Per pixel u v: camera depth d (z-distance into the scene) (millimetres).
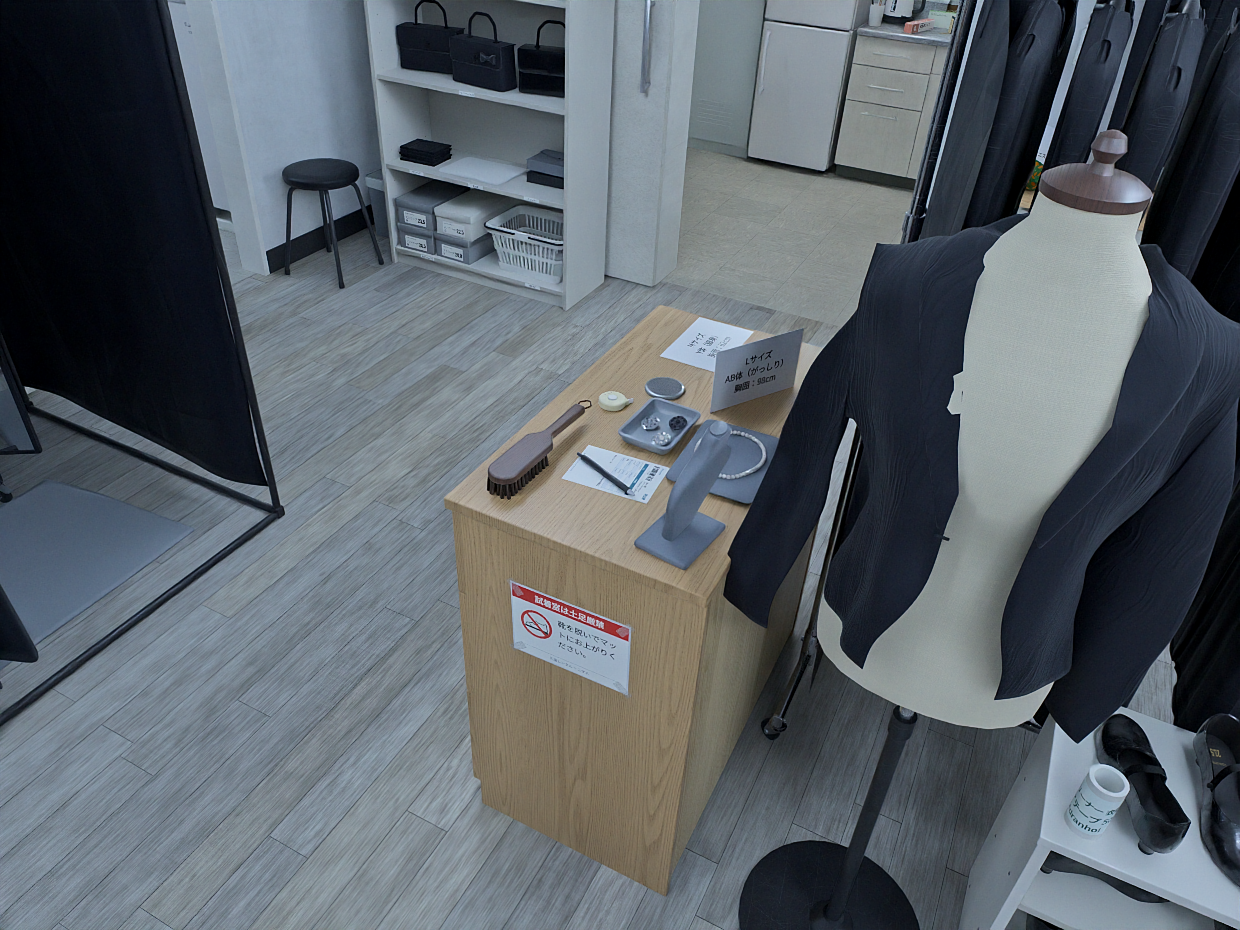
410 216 3970
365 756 2007
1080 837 1282
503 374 3370
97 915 1699
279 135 3790
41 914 1695
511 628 1556
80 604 2322
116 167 2185
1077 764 1382
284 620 2322
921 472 1000
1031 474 943
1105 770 1258
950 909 1788
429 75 3667
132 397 2682
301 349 3447
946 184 1324
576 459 1549
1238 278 1193
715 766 1870
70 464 2804
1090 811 1251
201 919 1702
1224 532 1670
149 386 2611
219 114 3581
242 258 3959
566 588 1433
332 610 2359
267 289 3844
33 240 2491
